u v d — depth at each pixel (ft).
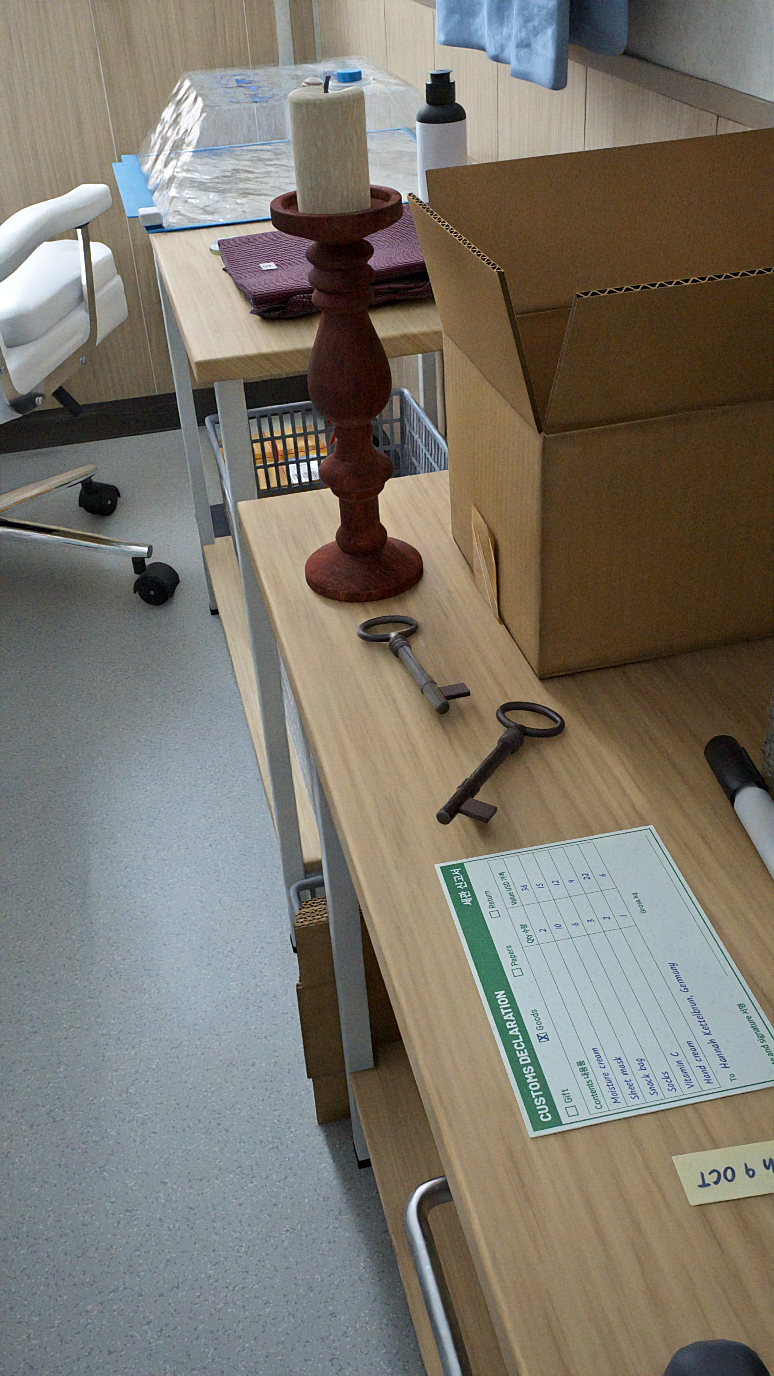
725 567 2.208
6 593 7.656
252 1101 4.459
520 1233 1.377
